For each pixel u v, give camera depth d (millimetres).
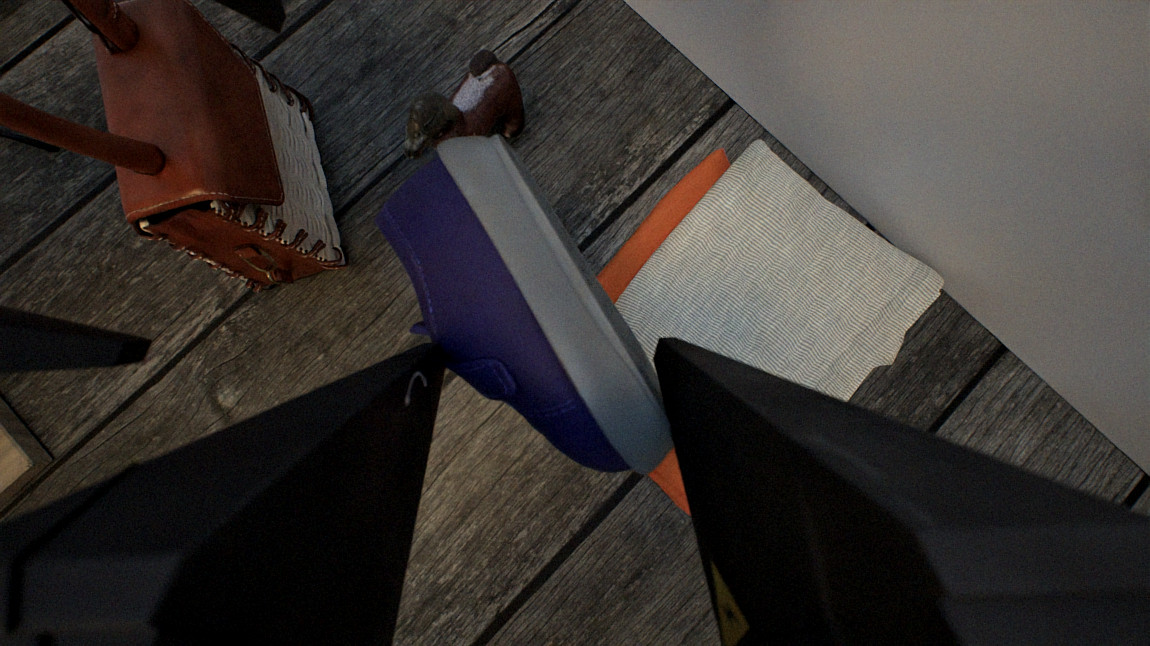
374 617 76
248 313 333
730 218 322
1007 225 268
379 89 358
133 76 223
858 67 265
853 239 324
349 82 358
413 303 336
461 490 319
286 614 51
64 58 358
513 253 112
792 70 300
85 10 206
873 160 304
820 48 274
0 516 313
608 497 319
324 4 367
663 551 315
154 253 339
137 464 54
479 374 117
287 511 52
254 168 252
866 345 325
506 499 318
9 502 314
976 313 334
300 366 329
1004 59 211
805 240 322
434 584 311
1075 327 283
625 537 316
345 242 341
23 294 333
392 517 85
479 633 307
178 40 229
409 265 129
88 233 340
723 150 336
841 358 324
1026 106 218
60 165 347
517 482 320
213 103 235
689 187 331
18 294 333
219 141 231
